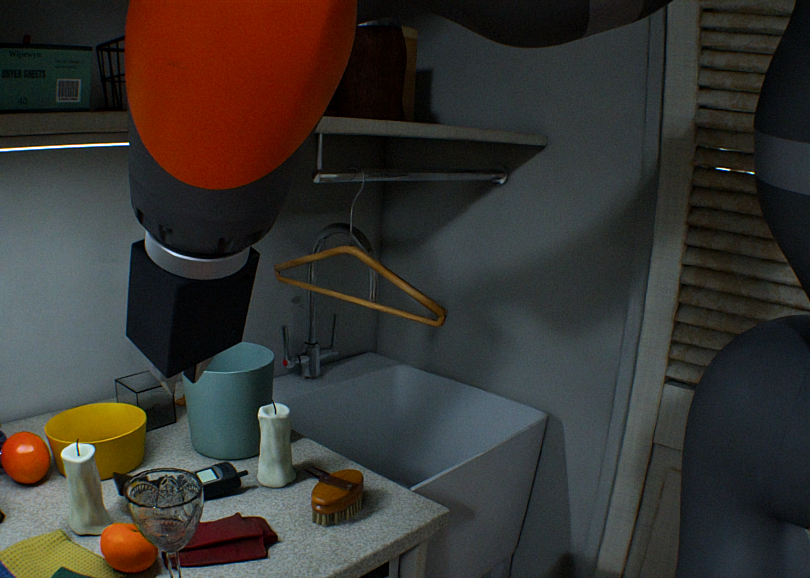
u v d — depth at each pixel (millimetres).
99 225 1082
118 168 1088
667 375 1036
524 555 1472
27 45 561
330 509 815
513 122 1336
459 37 1391
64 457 704
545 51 1257
